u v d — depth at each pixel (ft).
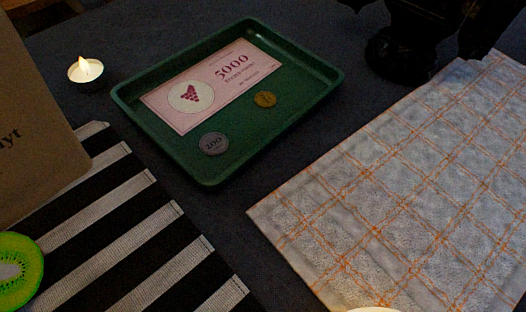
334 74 1.207
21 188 0.814
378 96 1.229
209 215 0.914
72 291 0.767
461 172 1.030
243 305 0.776
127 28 1.383
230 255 0.853
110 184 0.942
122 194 0.925
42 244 0.827
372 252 0.865
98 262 0.813
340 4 1.584
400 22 1.189
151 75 1.153
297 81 1.234
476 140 1.112
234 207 0.932
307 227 0.895
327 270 0.831
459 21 1.087
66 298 0.756
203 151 1.015
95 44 1.313
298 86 1.219
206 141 1.038
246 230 0.895
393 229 0.906
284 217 0.908
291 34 1.423
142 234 0.862
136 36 1.355
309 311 0.786
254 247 0.869
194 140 1.046
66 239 0.840
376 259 0.855
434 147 1.084
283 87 1.211
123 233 0.860
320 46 1.385
